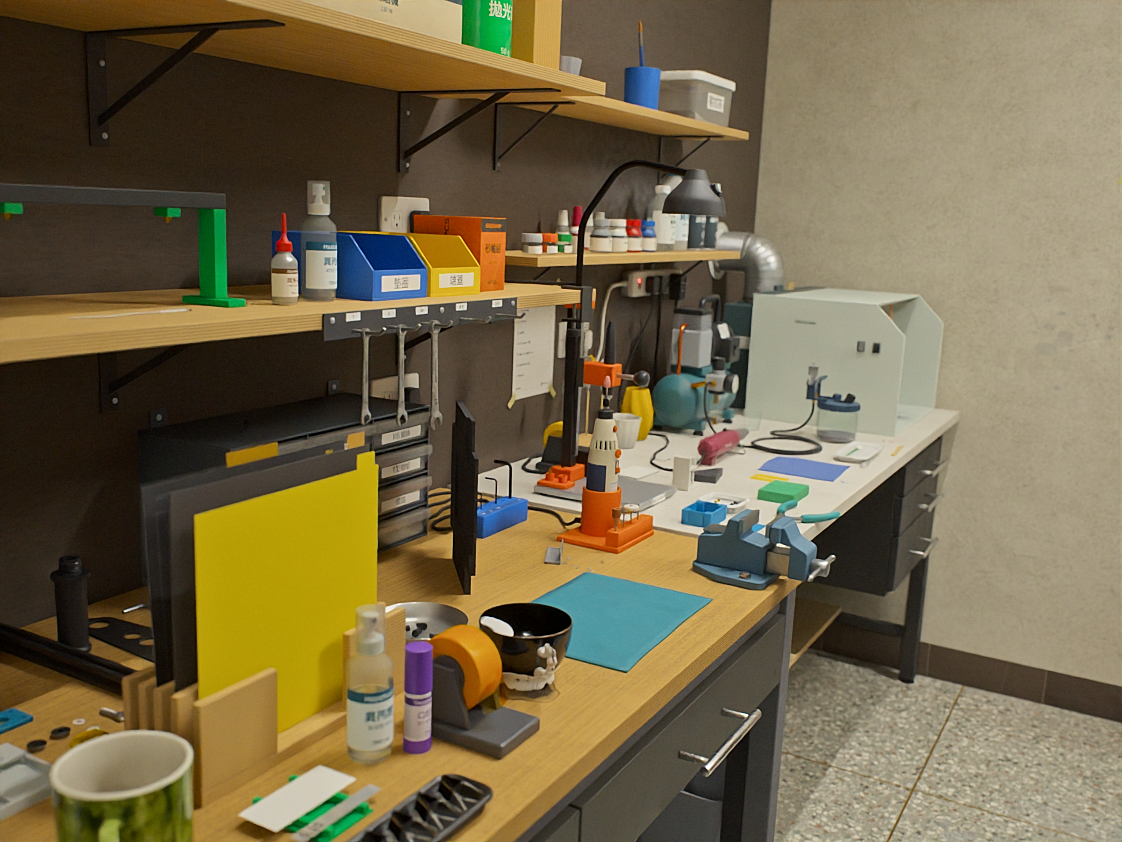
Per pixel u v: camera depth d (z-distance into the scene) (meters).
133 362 1.268
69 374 1.196
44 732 0.947
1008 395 2.776
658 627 1.242
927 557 2.868
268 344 1.455
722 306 2.908
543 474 1.956
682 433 2.384
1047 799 2.370
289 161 1.444
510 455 2.044
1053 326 2.700
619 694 1.071
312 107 1.469
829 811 2.284
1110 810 2.336
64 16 1.062
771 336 2.552
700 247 2.376
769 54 2.956
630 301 2.410
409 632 1.176
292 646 0.937
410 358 1.733
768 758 1.545
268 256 1.434
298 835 0.792
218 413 1.393
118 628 1.174
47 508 1.194
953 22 2.713
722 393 2.290
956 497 2.879
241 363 1.417
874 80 2.828
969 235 2.767
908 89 2.789
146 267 1.266
